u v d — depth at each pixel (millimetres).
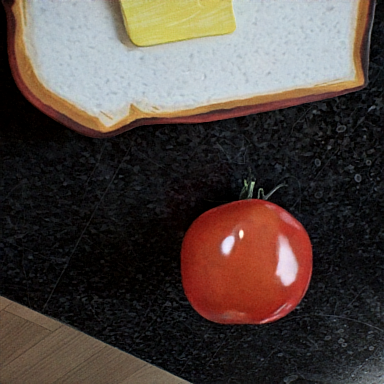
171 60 143
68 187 185
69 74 140
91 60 139
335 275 240
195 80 148
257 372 271
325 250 229
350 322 262
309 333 260
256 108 156
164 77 146
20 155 175
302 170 201
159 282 221
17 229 191
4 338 1159
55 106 144
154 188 193
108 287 217
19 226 191
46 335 1180
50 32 133
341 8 144
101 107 147
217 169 193
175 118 153
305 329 258
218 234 164
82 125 149
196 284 164
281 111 184
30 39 133
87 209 192
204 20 136
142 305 226
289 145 193
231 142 188
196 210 202
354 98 187
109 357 1264
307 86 156
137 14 132
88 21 133
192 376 262
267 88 154
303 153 197
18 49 133
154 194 194
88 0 130
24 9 129
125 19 132
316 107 186
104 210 194
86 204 191
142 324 233
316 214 216
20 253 198
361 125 194
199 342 248
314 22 145
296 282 159
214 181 196
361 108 190
